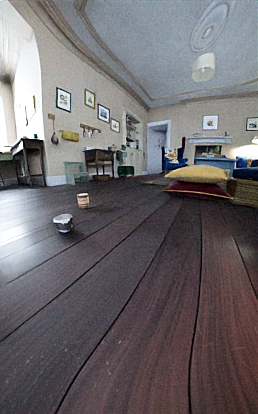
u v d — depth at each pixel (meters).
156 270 0.278
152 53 1.676
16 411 0.089
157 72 2.195
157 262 0.303
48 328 0.153
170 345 0.134
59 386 0.099
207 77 1.598
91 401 0.091
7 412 0.089
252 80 1.956
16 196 1.178
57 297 0.208
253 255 0.289
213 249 0.339
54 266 0.286
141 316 0.179
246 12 1.193
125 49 1.615
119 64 1.972
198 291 0.215
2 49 1.476
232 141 3.056
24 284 0.226
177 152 4.033
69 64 1.586
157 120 4.323
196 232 0.443
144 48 1.583
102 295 0.218
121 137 3.320
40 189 1.594
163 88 2.815
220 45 1.444
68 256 0.325
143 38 1.417
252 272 0.234
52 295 0.211
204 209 0.702
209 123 3.257
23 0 1.056
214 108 3.021
